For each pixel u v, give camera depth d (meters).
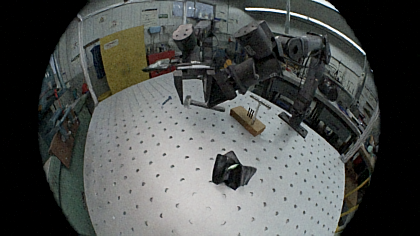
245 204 0.203
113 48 1.021
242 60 3.831
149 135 0.359
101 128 0.367
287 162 0.285
